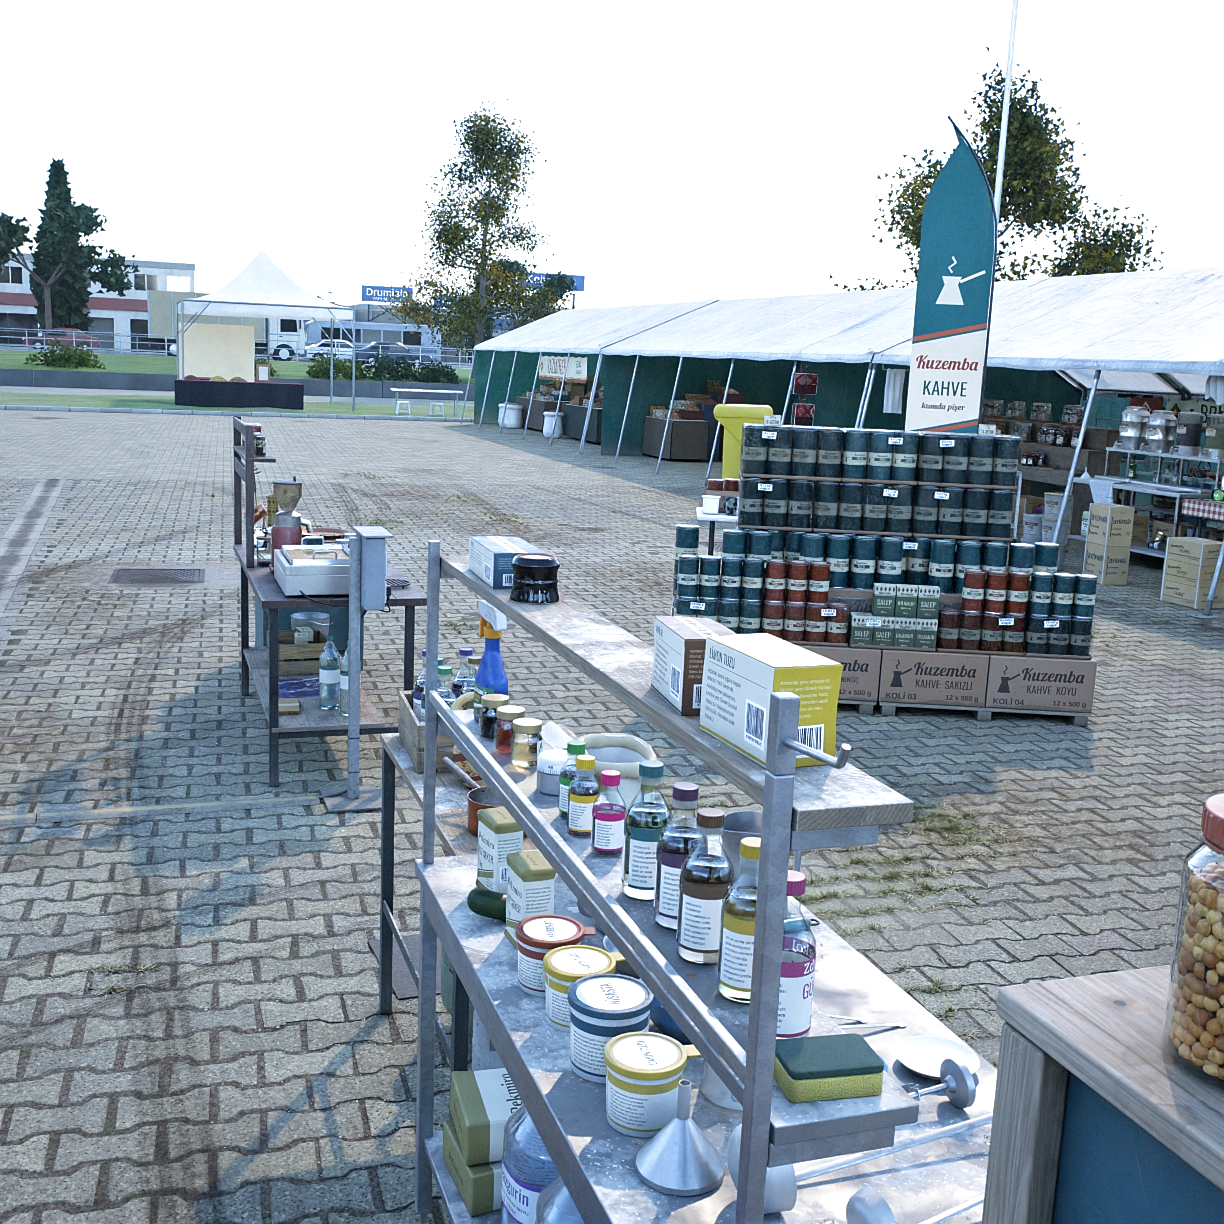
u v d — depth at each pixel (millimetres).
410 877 4649
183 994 3739
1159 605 11037
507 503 16472
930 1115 1810
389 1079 3350
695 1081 1869
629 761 2661
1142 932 4452
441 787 3147
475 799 2913
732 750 1340
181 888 4467
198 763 5796
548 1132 1838
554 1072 1877
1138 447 13844
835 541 7165
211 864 4678
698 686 1460
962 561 7156
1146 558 13951
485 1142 2487
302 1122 3150
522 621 1992
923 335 8364
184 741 6103
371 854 4837
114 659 7615
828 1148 1254
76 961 3910
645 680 1617
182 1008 3667
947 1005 3874
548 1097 1813
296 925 4216
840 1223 1573
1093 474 15534
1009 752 6521
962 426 8418
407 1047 3508
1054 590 7010
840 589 7197
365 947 4083
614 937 1630
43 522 13021
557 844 1778
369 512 14960
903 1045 1970
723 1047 1278
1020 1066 785
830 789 1229
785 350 18240
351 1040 3532
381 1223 2797
